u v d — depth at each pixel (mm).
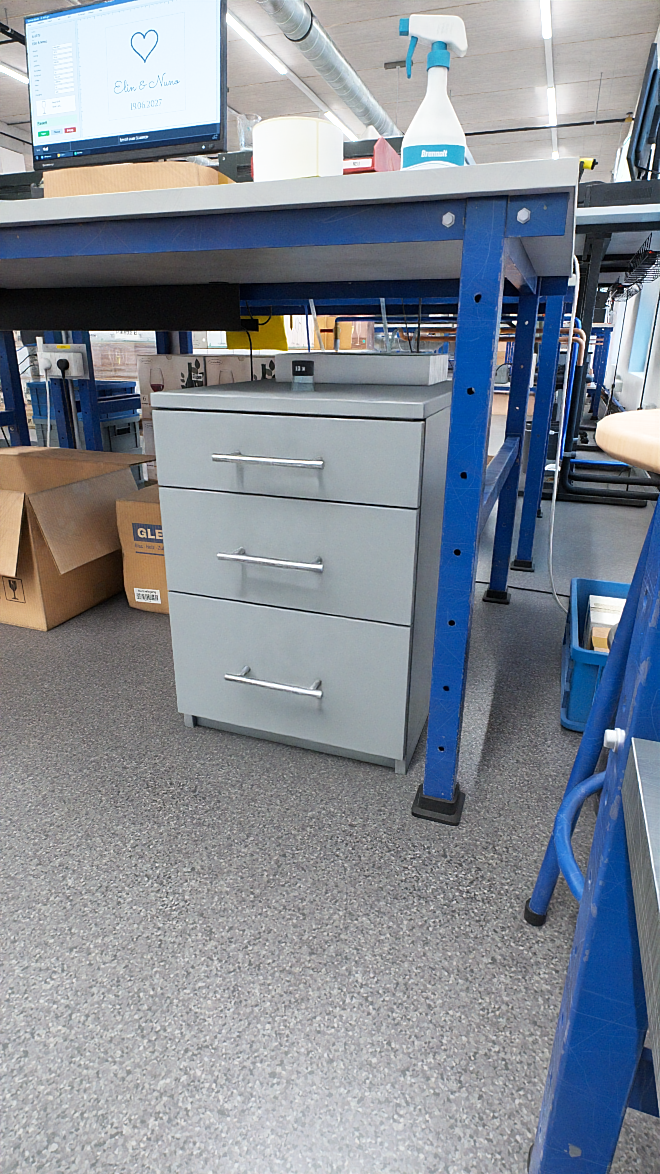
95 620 1632
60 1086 612
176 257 1198
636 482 2414
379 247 1052
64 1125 582
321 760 1092
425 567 992
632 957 300
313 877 854
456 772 957
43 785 1026
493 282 704
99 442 2429
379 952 749
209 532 1004
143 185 1269
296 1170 552
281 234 767
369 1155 562
